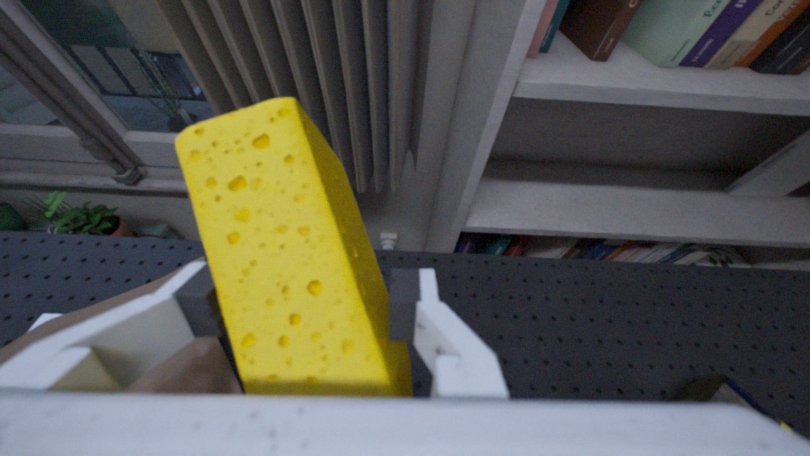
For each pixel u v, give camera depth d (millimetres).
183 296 74
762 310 360
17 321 299
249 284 73
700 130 580
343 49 330
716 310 356
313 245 75
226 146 78
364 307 75
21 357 55
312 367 71
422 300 76
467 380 54
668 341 326
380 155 480
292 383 71
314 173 79
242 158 78
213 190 76
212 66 380
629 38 388
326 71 358
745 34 317
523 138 604
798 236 543
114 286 330
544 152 634
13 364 53
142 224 909
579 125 576
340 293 74
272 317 72
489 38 334
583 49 359
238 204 76
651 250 625
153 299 71
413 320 79
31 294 319
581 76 310
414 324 80
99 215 739
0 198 851
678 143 607
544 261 389
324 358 72
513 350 309
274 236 75
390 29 330
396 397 74
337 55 379
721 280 386
